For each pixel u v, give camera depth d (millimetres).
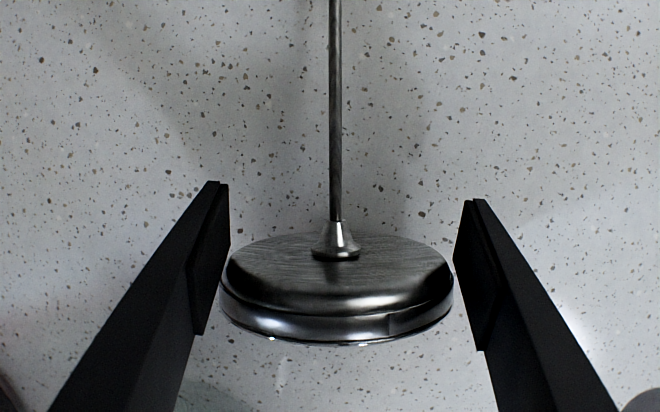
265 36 133
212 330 166
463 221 120
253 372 171
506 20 128
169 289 84
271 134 142
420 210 148
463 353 164
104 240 157
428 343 164
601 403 66
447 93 136
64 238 158
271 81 137
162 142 145
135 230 155
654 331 159
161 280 85
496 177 143
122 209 153
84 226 156
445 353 165
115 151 146
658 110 133
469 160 142
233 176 147
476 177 144
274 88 138
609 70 131
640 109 134
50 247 159
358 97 138
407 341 164
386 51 133
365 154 143
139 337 73
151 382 72
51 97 141
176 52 135
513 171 143
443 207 147
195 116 142
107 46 135
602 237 148
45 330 172
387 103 138
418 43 132
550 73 132
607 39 128
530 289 90
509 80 134
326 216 150
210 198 111
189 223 102
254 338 166
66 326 170
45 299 167
